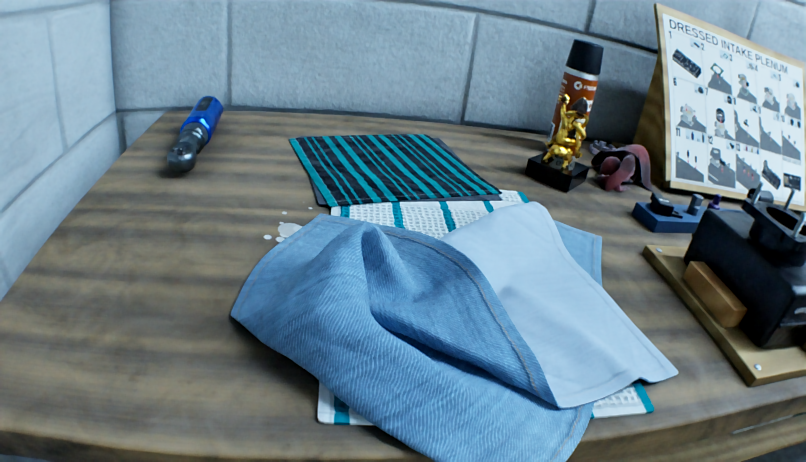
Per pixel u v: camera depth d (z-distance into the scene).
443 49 0.738
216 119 0.613
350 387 0.267
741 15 0.724
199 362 0.291
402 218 0.480
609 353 0.323
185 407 0.259
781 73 0.716
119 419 0.241
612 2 0.708
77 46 0.530
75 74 0.542
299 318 0.277
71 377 0.258
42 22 0.433
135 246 0.387
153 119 0.736
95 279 0.342
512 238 0.436
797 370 0.329
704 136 0.685
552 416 0.281
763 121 0.712
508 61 0.760
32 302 0.305
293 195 0.500
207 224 0.432
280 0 0.659
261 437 0.252
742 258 0.373
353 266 0.298
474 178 0.595
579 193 0.611
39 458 0.232
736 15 0.724
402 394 0.264
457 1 0.692
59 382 0.252
